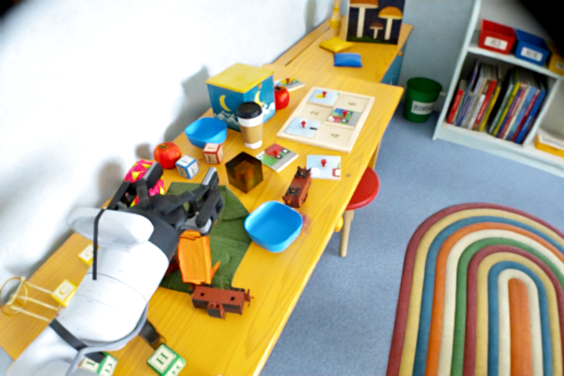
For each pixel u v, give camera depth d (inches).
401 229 50.09
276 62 48.04
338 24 51.59
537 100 48.62
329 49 49.41
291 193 25.36
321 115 34.75
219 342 20.06
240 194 28.21
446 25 56.46
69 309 10.90
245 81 30.46
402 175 57.71
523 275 43.01
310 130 32.62
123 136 29.58
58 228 26.66
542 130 59.14
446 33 57.61
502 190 53.86
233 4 35.91
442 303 41.69
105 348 10.61
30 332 21.25
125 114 28.81
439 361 37.21
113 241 11.80
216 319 21.04
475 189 54.40
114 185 30.77
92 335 10.69
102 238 11.81
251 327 20.53
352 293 43.90
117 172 30.53
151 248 12.82
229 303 20.14
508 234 47.61
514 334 37.97
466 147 61.78
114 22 23.91
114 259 11.92
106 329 10.83
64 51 21.32
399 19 46.74
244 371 18.85
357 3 46.46
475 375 35.67
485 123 61.03
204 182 15.71
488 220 49.67
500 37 44.46
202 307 21.10
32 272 25.61
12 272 23.87
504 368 35.58
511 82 50.47
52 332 10.42
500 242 46.85
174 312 21.58
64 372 9.76
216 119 32.93
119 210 15.32
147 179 16.37
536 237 46.83
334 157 29.97
